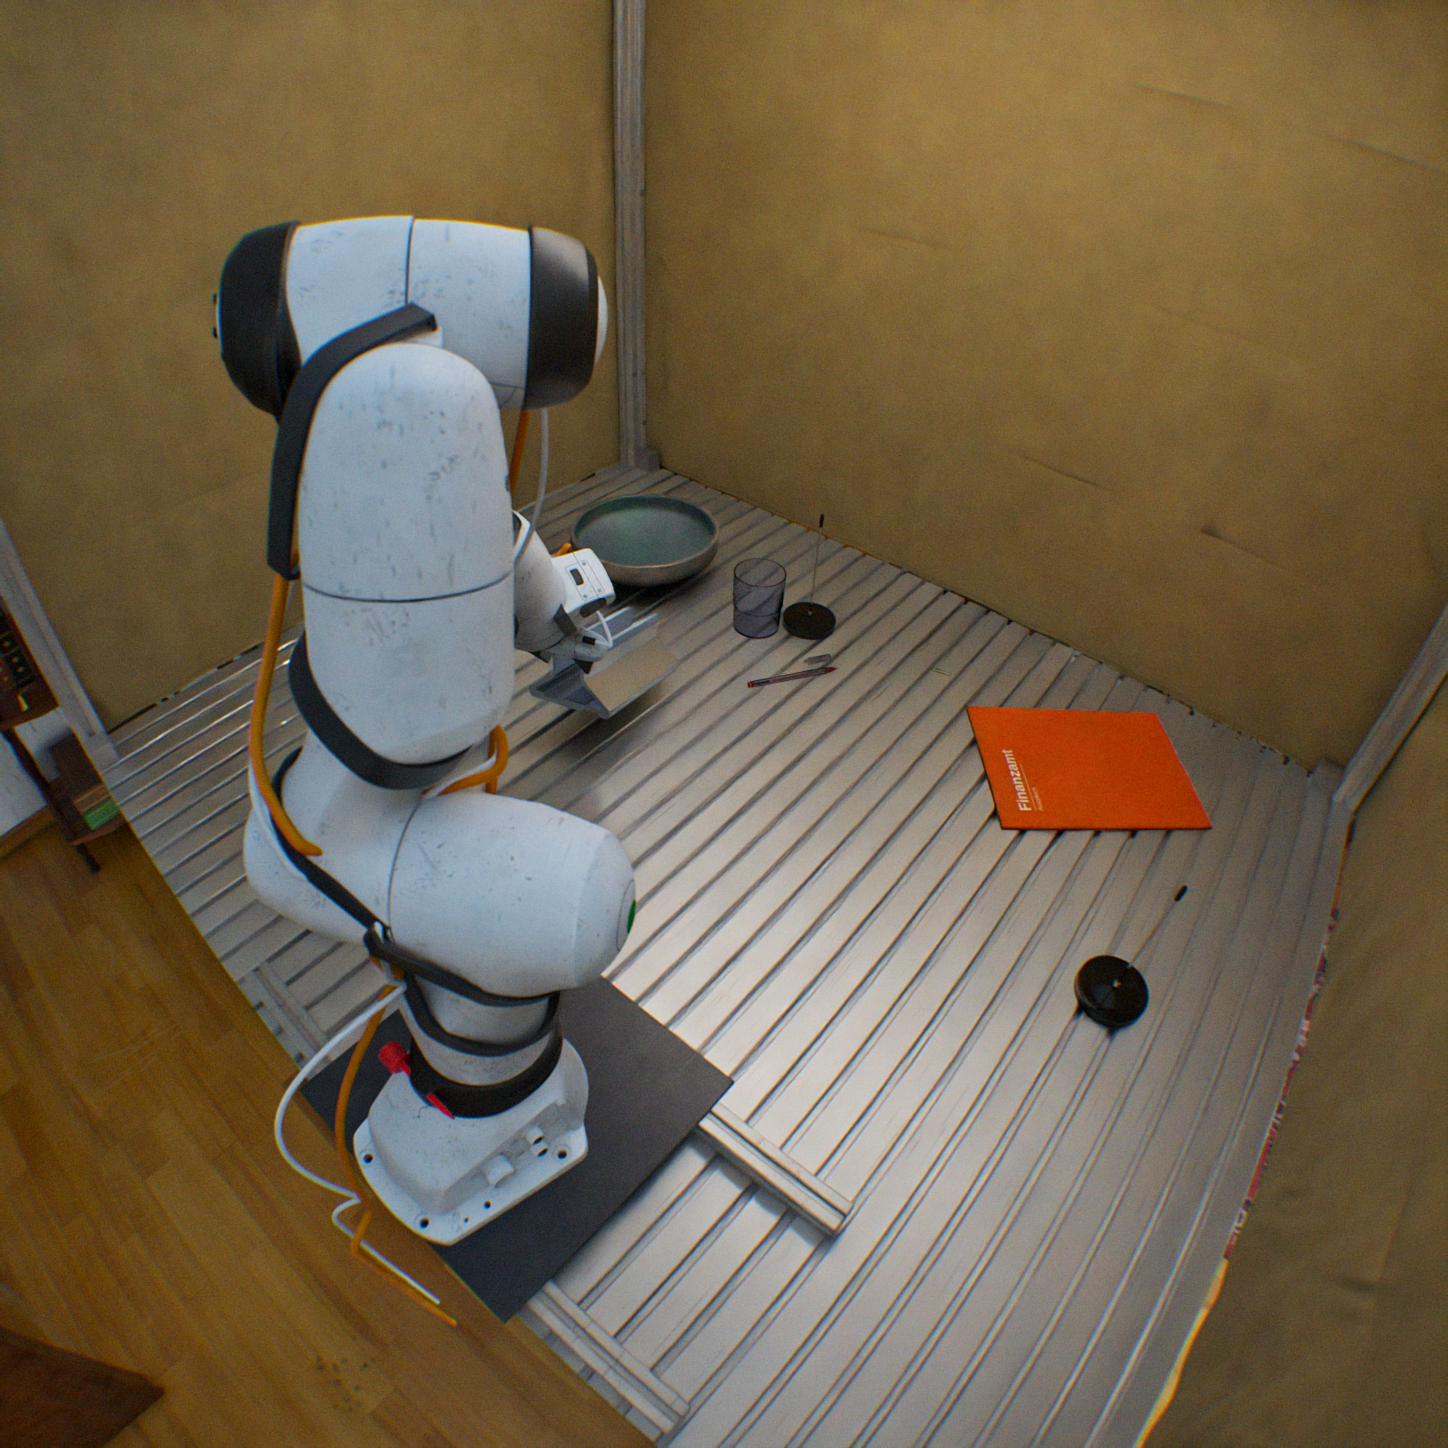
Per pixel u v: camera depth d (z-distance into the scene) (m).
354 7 0.872
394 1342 1.131
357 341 0.353
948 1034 0.815
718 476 1.640
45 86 0.653
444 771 0.443
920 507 1.374
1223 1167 0.692
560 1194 0.657
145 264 0.859
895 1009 0.850
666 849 0.990
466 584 0.384
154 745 1.088
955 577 1.396
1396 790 0.898
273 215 0.955
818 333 1.325
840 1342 0.596
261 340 0.369
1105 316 1.003
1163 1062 0.781
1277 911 0.919
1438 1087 0.452
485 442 0.374
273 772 1.059
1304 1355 0.404
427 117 1.047
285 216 0.969
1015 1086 0.770
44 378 0.825
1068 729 1.153
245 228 0.937
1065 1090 0.764
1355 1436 0.296
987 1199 0.686
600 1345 0.570
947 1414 0.548
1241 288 0.866
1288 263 0.810
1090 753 1.117
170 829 0.977
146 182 0.805
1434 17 0.546
